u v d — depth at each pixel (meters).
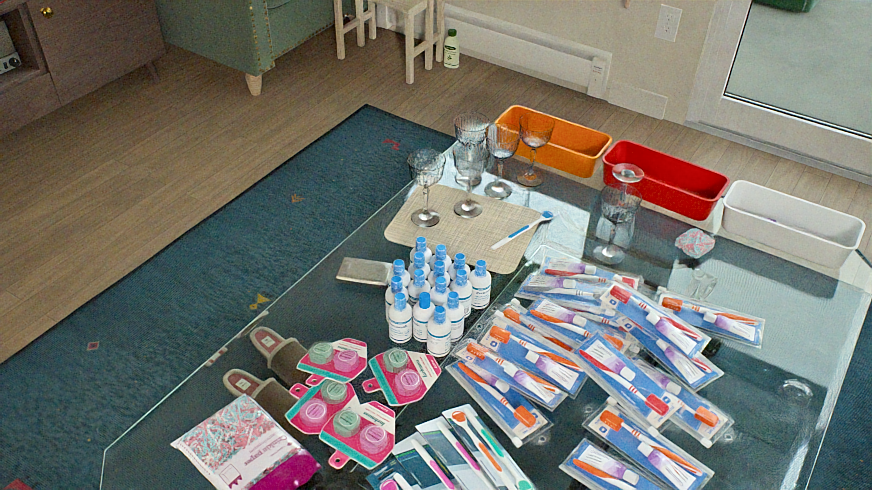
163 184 2.524
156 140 2.706
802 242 1.642
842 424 1.874
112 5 2.644
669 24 2.655
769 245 1.693
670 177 1.844
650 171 1.867
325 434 1.317
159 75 3.030
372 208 2.443
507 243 1.686
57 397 1.888
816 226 1.715
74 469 1.747
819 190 2.563
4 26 2.448
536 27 2.949
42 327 2.063
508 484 1.235
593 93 2.906
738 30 2.588
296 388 1.390
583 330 1.448
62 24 2.517
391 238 1.692
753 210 1.773
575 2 2.806
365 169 2.593
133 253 2.280
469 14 3.044
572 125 1.918
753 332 1.505
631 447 1.311
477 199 1.798
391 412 1.353
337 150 2.663
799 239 1.642
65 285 2.179
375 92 2.969
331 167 2.592
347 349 1.447
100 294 2.140
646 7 2.672
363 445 1.303
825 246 1.619
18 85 2.478
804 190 2.562
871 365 2.011
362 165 2.608
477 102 2.929
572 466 1.278
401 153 2.662
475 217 1.750
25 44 2.493
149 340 2.027
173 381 1.931
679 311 1.543
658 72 2.778
